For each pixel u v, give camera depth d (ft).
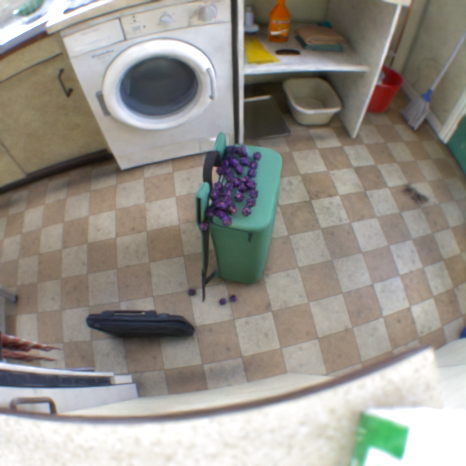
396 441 0.405
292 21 4.377
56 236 4.200
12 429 0.569
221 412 0.652
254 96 5.506
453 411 0.405
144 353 3.451
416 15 4.087
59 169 4.689
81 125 3.876
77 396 1.820
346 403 0.646
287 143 4.915
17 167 4.037
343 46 4.024
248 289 3.823
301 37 3.741
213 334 3.570
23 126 3.440
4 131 3.346
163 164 4.751
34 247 4.116
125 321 2.812
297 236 4.144
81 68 2.754
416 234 4.126
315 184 4.532
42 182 4.710
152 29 2.578
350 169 4.671
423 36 4.387
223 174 2.661
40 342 3.439
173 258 4.024
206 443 0.609
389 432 0.446
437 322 3.491
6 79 2.554
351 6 3.437
